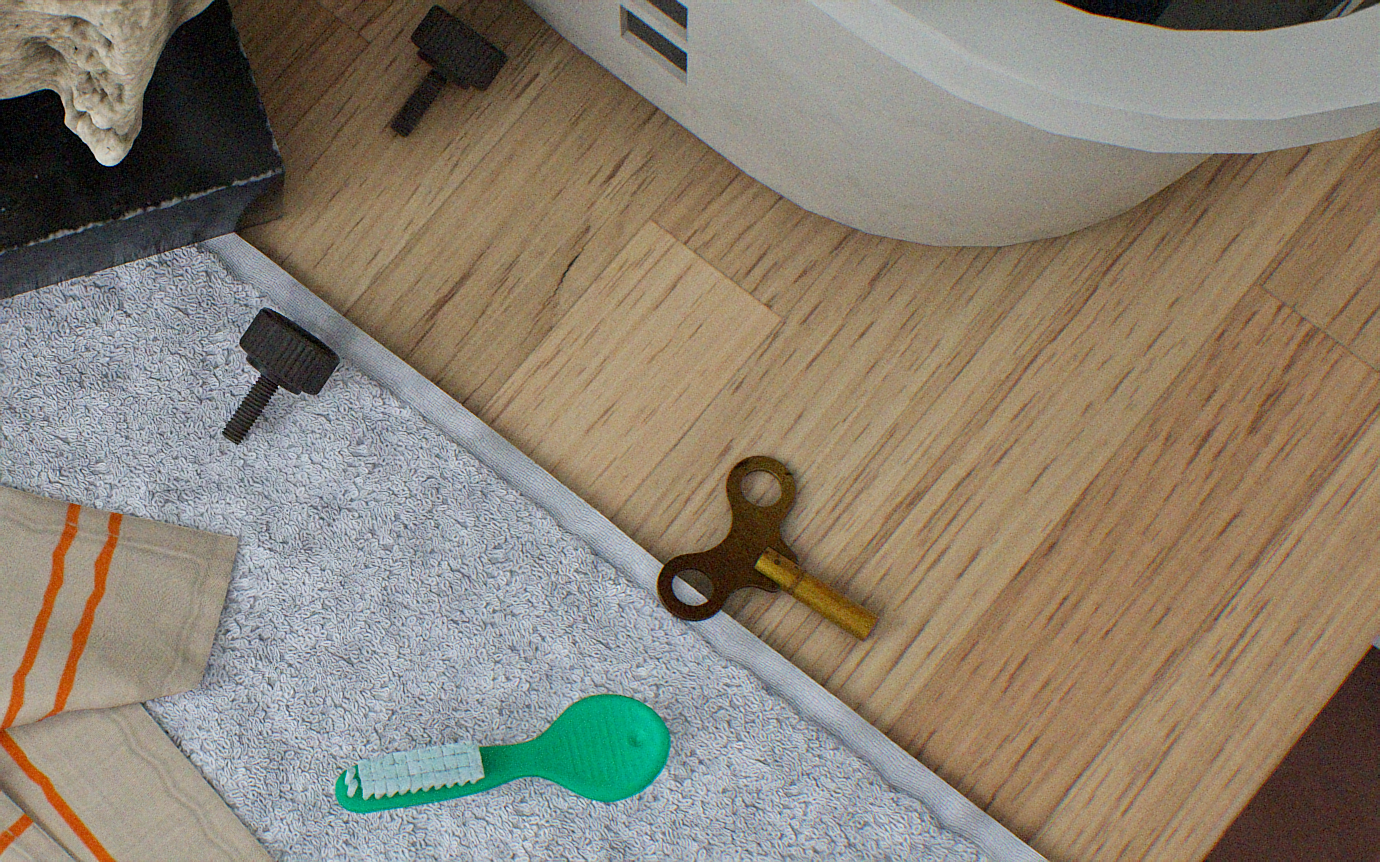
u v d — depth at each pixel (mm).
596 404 1016
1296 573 1001
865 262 1028
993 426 1014
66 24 900
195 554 997
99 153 955
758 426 1014
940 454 1012
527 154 1038
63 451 1007
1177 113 780
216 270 1023
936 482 1009
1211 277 1027
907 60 799
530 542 999
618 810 977
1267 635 996
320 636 991
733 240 1030
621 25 998
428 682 988
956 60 787
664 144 1039
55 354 1015
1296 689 992
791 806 978
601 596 995
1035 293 1026
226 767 981
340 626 992
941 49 787
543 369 1019
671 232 1031
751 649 990
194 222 1011
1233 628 997
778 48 920
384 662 989
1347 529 1005
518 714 985
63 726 983
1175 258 1029
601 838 975
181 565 996
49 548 996
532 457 1011
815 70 915
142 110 1004
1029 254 1029
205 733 983
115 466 1006
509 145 1039
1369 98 781
